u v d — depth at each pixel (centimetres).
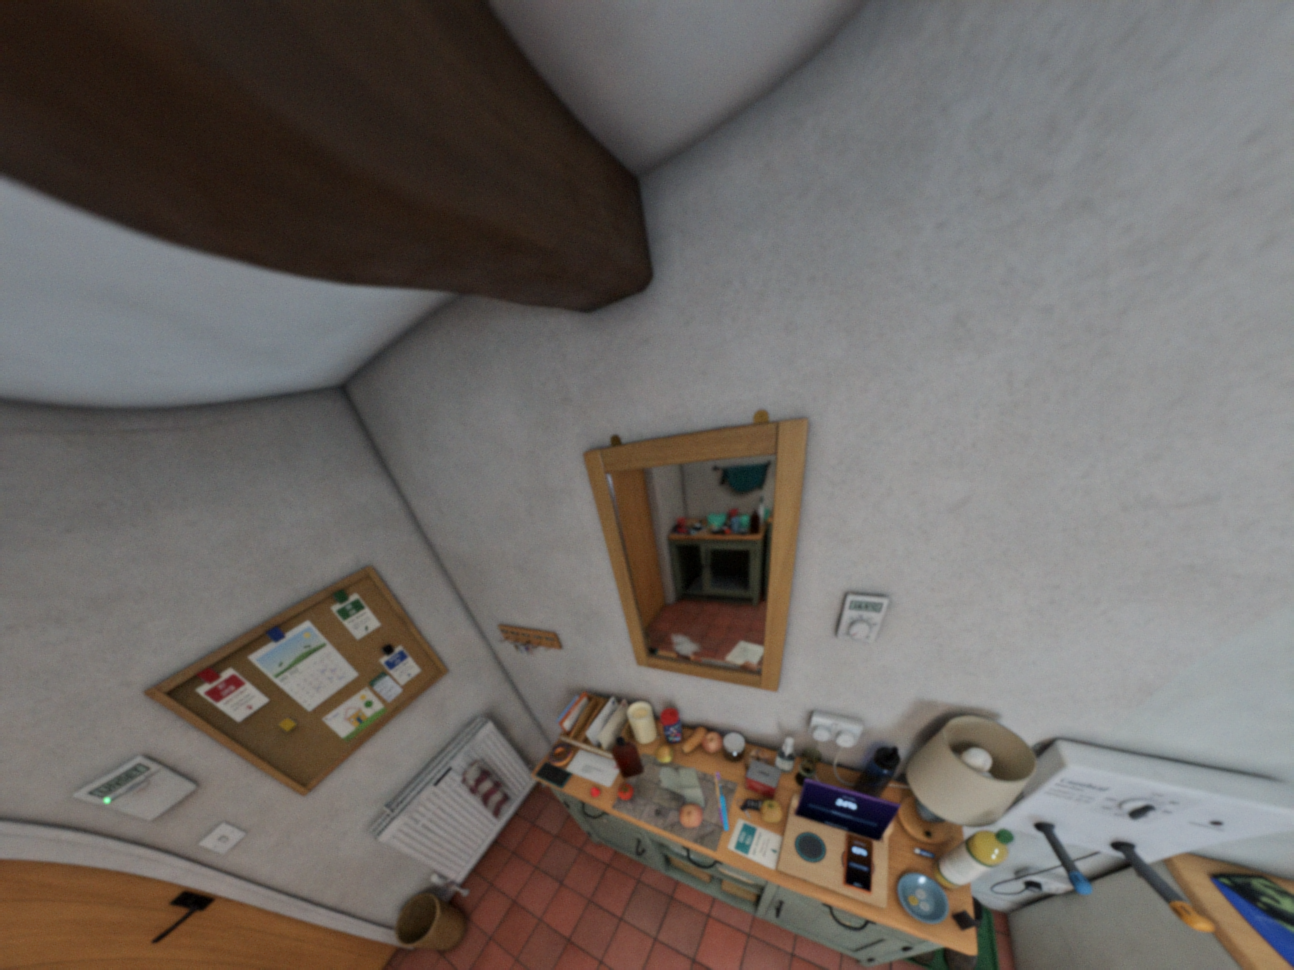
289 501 89.7
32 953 65.8
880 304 40.2
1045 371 36.9
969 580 58.5
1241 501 36.0
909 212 33.5
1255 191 26.8
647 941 144.0
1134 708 56.7
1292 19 24.4
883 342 42.9
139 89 14.4
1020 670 64.0
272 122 15.8
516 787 190.9
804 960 128.1
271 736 95.6
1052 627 56.1
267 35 15.3
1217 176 26.9
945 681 74.2
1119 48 25.7
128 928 75.2
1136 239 29.1
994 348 37.8
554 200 30.6
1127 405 35.3
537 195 28.9
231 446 75.2
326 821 114.9
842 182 34.1
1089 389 36.0
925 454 49.7
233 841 89.3
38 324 39.9
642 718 122.6
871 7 27.9
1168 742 57.2
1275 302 28.9
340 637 109.6
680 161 38.1
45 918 65.9
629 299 52.4
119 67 14.0
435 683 147.9
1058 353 35.4
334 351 68.2
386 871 139.1
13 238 31.6
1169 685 51.5
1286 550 37.0
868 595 68.8
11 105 14.8
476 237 27.0
